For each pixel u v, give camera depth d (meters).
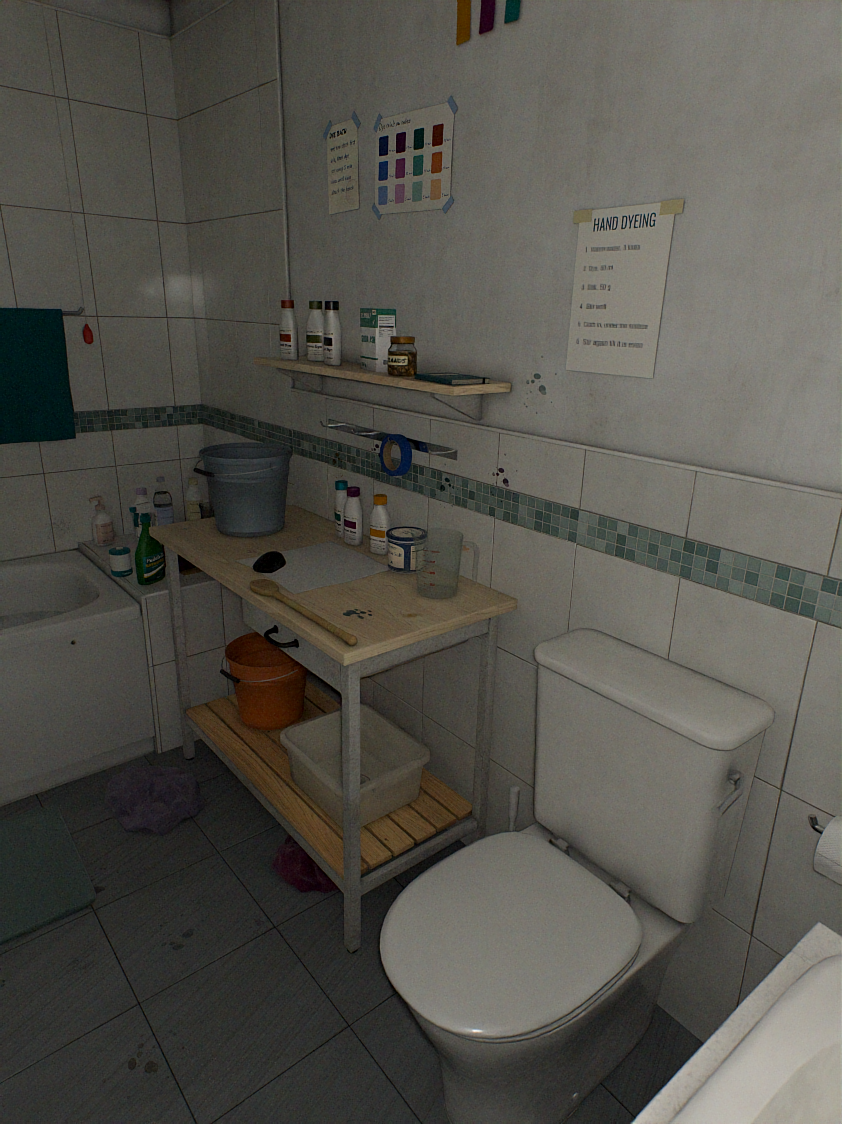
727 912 1.475
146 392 2.847
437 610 1.682
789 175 1.141
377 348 1.830
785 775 1.321
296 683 2.297
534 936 1.271
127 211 2.642
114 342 2.728
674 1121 0.582
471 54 1.578
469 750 2.034
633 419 1.433
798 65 1.107
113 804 2.230
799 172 1.130
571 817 1.516
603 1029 1.372
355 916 1.742
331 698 2.514
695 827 1.278
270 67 2.149
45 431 2.591
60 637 2.213
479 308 1.697
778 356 1.201
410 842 1.851
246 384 2.653
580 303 1.475
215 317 2.742
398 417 1.996
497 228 1.610
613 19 1.317
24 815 2.206
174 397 2.922
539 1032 1.144
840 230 1.101
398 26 1.731
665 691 1.323
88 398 2.723
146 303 2.762
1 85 2.336
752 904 1.427
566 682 1.439
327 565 1.952
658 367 1.370
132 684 2.399
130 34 2.512
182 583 2.450
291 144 2.159
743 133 1.182
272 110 2.185
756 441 1.255
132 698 2.412
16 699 2.183
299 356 2.309
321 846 1.831
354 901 1.725
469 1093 1.310
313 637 1.547
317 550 2.069
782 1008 0.675
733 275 1.233
